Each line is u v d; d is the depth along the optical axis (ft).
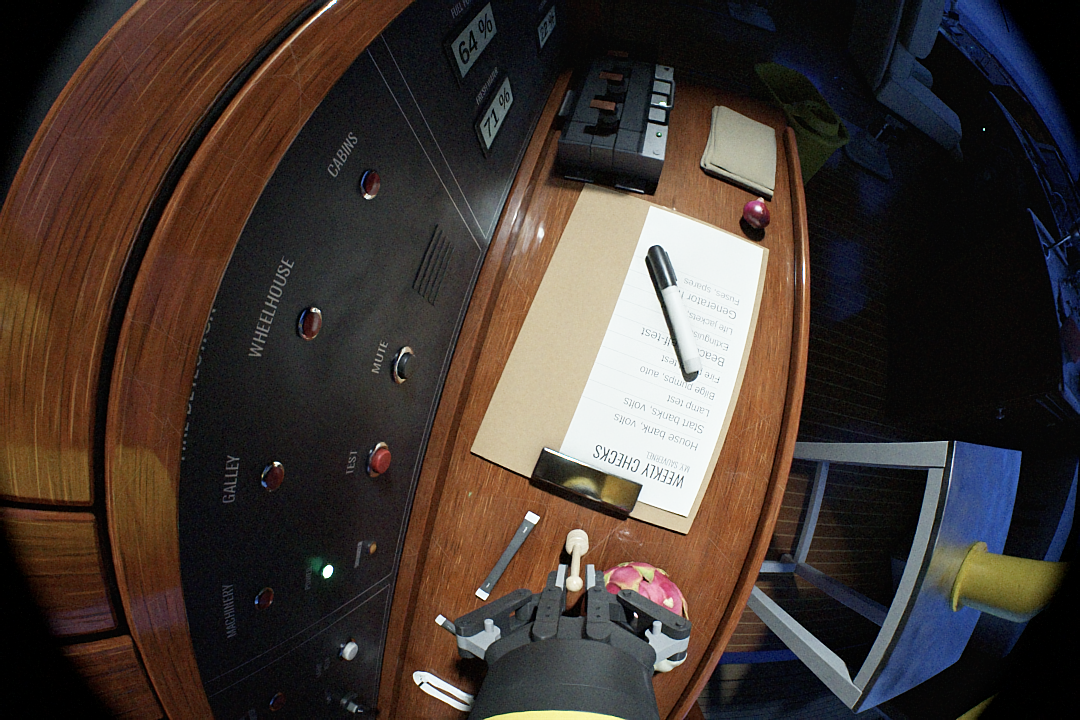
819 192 4.285
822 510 3.332
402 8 0.244
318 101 0.217
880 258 3.933
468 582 1.015
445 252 0.865
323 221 0.446
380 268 0.623
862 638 2.557
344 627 0.634
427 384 0.946
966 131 2.362
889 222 4.035
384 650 0.885
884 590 2.762
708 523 0.981
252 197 0.194
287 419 0.455
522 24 0.818
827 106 3.118
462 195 0.863
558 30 1.124
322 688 0.499
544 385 1.127
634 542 0.997
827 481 3.411
